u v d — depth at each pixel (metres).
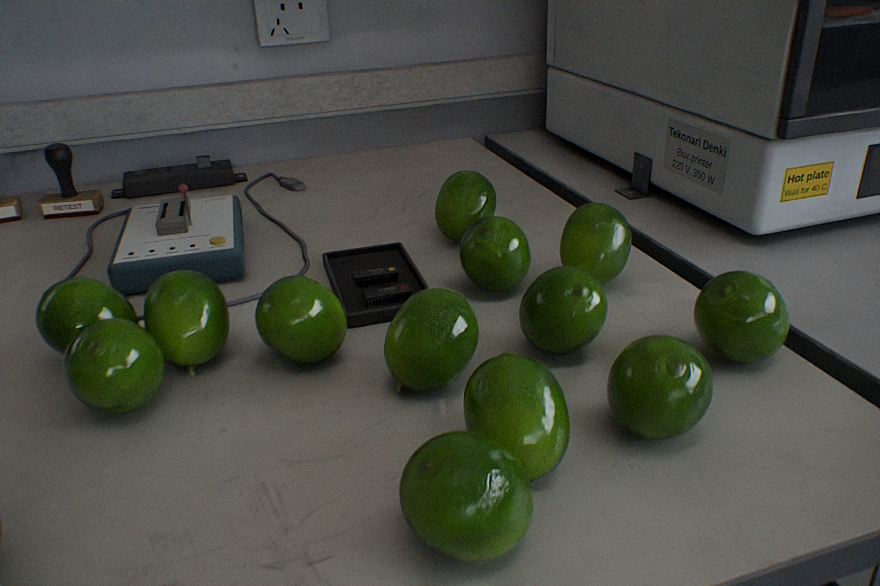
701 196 0.670
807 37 0.532
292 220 0.730
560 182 0.807
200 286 0.471
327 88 0.892
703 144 0.654
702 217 0.696
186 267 0.585
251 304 0.569
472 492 0.296
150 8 0.818
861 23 0.685
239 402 0.451
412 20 0.916
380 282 0.579
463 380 0.463
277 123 0.916
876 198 0.640
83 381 0.405
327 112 0.904
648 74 0.714
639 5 0.708
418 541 0.344
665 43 0.681
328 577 0.327
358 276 0.572
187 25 0.837
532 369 0.361
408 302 0.436
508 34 0.963
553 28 0.880
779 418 0.416
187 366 0.476
